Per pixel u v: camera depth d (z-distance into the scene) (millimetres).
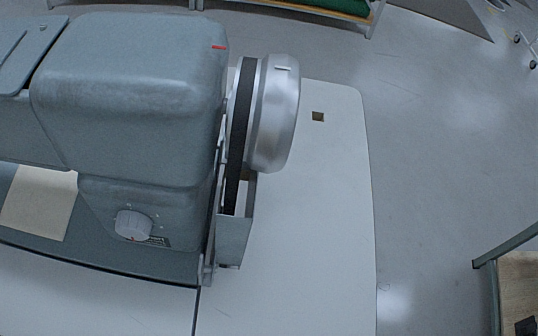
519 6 3485
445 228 1445
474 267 1343
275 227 403
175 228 300
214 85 201
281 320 348
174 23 208
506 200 1585
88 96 178
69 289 328
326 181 444
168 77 183
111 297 334
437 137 1731
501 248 1179
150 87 180
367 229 416
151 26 205
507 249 1139
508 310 1110
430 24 2402
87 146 212
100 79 179
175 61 189
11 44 194
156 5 2027
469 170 1648
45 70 178
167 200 262
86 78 178
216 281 361
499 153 1761
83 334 306
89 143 209
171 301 343
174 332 326
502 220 1513
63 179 394
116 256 358
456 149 1710
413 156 1634
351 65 1922
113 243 365
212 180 401
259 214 409
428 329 1193
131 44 194
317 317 353
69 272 338
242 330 337
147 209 270
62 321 308
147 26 205
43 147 225
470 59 2246
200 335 328
